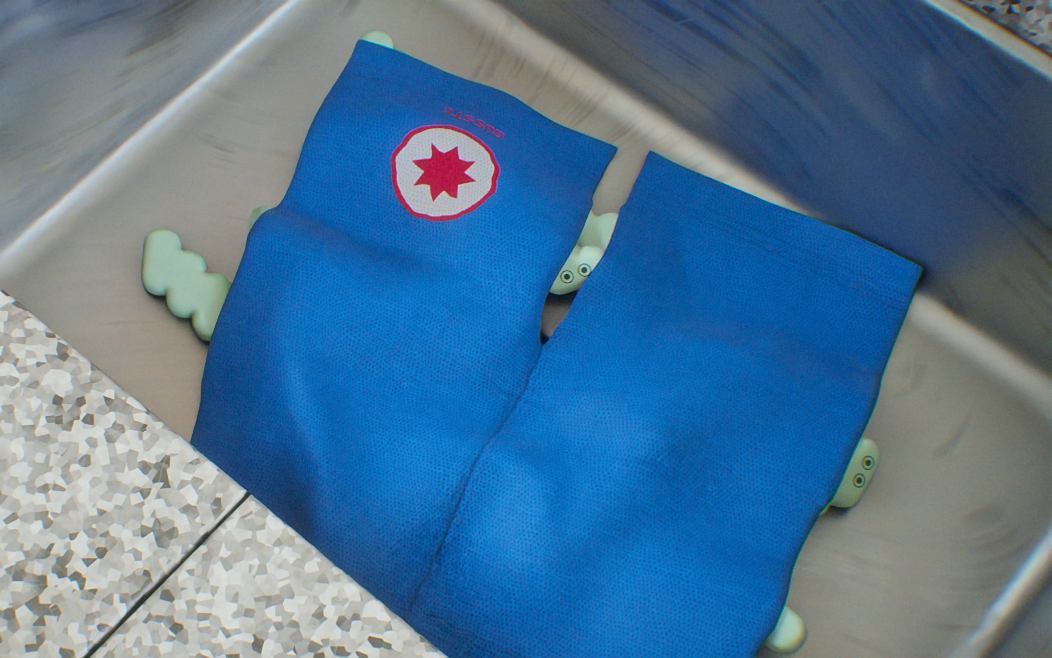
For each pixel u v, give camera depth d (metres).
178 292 0.699
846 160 0.687
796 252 0.721
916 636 0.646
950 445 0.683
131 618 0.458
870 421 0.688
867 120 0.663
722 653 0.616
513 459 0.646
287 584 0.462
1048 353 0.683
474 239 0.693
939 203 0.667
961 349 0.701
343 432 0.655
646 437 0.641
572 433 0.662
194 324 0.695
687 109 0.735
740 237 0.724
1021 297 0.671
